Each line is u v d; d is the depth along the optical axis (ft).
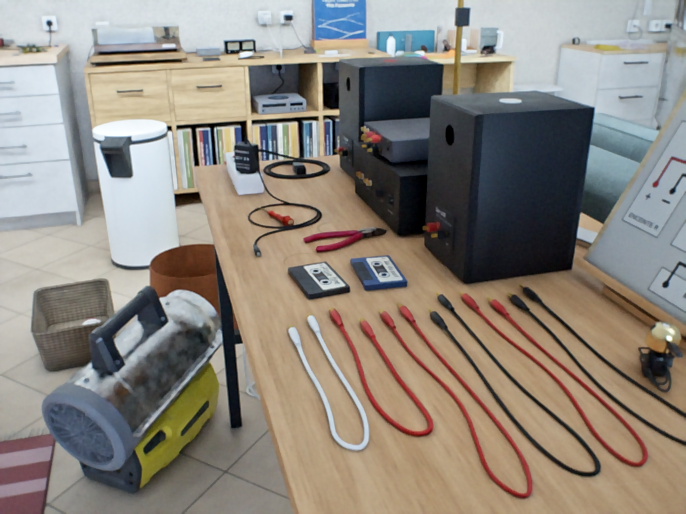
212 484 5.399
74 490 5.336
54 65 10.024
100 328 4.961
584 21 14.228
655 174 3.053
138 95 10.790
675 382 2.417
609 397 2.338
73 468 5.579
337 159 5.398
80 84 11.991
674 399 2.320
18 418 6.220
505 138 2.950
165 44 10.653
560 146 3.044
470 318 2.890
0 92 9.891
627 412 2.256
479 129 2.898
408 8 13.088
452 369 2.495
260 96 12.068
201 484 5.400
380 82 4.455
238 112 11.343
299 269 3.315
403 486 1.943
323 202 4.381
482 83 13.685
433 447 2.103
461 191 3.098
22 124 10.150
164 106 10.970
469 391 2.371
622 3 14.307
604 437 2.135
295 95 12.128
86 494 5.295
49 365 6.924
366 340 2.725
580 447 2.092
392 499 1.894
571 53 13.952
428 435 2.158
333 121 12.025
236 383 5.897
